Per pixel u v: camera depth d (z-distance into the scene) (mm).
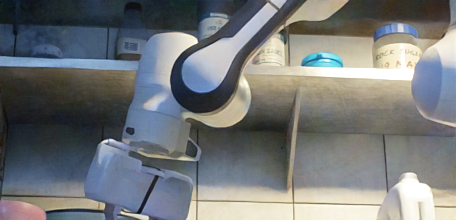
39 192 2242
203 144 2317
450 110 1396
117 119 2285
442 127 2325
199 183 2277
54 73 2108
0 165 2213
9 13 2422
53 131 2305
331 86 2160
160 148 1657
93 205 2238
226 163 2302
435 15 2504
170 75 1594
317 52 2438
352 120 2293
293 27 2461
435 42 2472
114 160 1601
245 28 1584
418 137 2363
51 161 2274
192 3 2469
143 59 1682
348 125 2314
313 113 2264
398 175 2320
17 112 2255
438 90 1387
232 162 2304
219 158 2306
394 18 2492
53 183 2253
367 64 2434
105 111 2252
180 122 1672
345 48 2448
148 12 2450
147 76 1664
